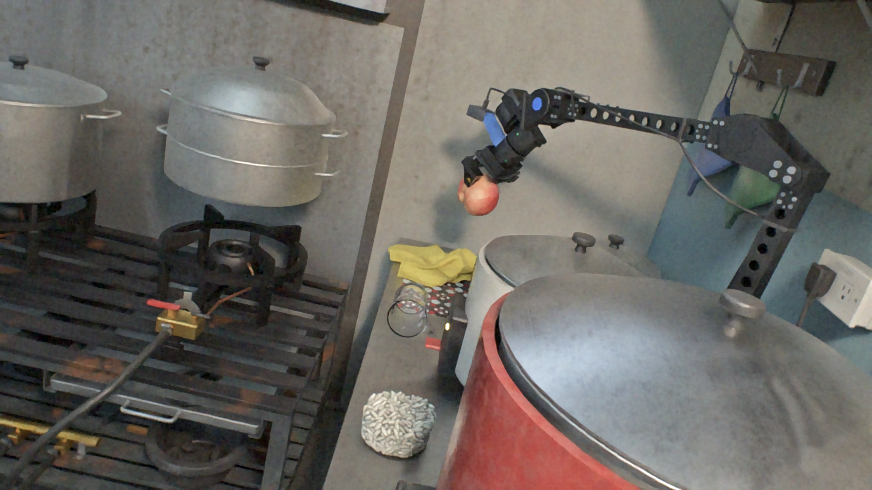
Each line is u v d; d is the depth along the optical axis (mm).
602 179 1765
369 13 1661
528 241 1132
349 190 1808
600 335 577
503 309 656
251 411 1258
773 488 456
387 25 1664
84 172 1528
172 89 1391
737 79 1515
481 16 1649
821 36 1201
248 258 1560
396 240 1853
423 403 1003
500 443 553
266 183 1377
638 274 1127
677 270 1600
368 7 1510
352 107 1735
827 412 520
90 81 1751
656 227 1800
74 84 1511
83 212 1575
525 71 1686
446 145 1759
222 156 1338
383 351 1221
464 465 612
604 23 1639
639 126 1059
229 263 1537
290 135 1363
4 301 1513
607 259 1125
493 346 618
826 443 492
